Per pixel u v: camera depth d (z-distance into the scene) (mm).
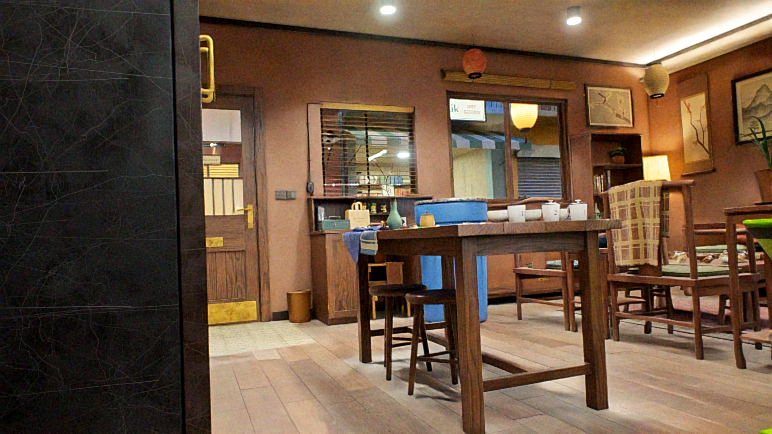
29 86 348
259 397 2329
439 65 5350
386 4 4235
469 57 4961
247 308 4533
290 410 2127
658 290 4155
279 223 4672
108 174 363
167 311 372
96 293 356
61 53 356
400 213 5091
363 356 2886
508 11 4679
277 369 2832
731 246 2464
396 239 2398
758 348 2802
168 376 370
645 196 2883
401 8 4523
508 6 4576
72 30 359
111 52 367
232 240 4519
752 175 5209
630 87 6255
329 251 4221
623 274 3114
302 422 1980
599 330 1983
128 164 367
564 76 5932
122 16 371
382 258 4657
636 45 5693
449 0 4409
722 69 5470
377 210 5005
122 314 361
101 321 356
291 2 4320
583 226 1893
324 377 2621
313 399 2262
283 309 4646
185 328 376
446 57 5384
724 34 5410
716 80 5536
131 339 362
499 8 4609
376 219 4997
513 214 1911
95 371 353
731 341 3029
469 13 4685
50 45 354
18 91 346
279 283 4645
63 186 352
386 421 1950
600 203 6005
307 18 4642
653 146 6309
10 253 339
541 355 2887
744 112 5258
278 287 4640
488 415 1967
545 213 1954
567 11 4679
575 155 5840
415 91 5234
